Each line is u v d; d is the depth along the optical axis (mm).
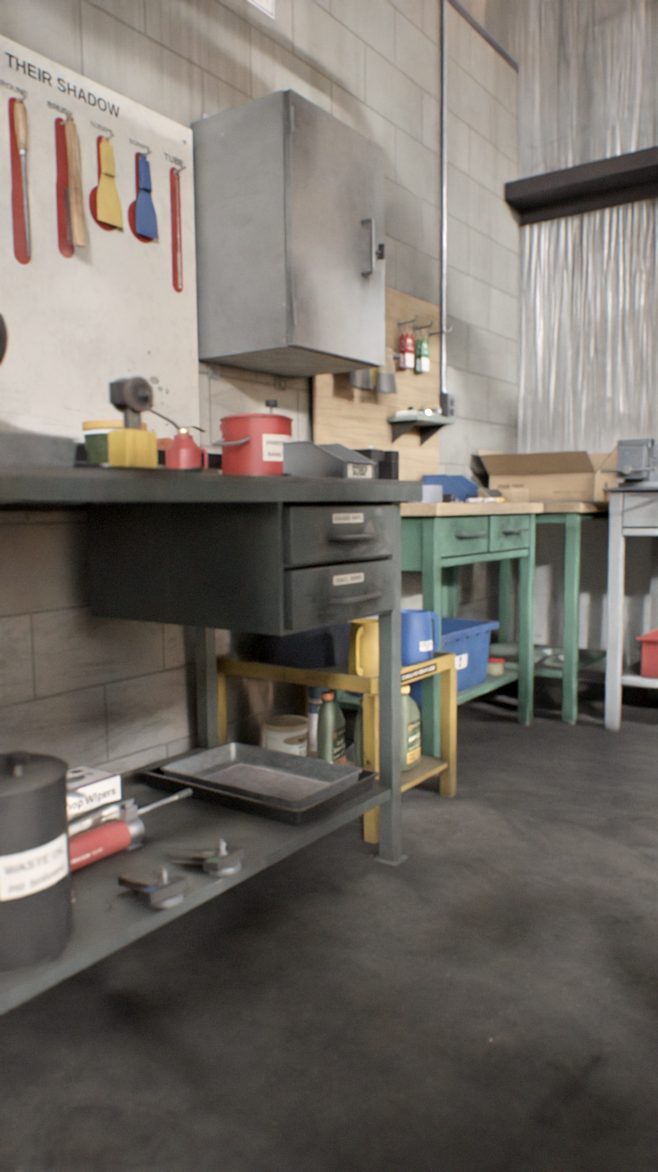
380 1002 1439
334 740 2273
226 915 1751
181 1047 1325
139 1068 1276
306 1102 1200
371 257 2332
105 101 2011
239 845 1651
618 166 3573
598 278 3849
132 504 1814
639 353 3779
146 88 2135
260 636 2393
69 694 2034
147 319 2150
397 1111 1180
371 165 2370
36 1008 1432
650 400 3768
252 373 2517
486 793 2472
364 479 1735
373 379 2893
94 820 1724
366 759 2105
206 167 2240
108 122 2021
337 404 2819
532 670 3230
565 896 1820
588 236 3861
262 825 1753
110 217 2017
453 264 3509
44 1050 1321
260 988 1484
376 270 2418
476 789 2506
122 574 1853
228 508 1655
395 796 1982
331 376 2784
